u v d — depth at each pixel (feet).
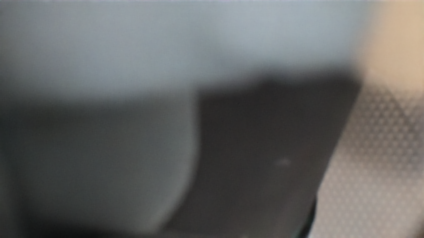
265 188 0.270
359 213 0.417
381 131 0.406
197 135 0.235
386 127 0.403
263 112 0.248
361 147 0.417
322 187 0.440
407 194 0.391
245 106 0.241
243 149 0.250
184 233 0.253
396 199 0.397
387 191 0.402
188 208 0.248
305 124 0.270
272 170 0.268
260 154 0.258
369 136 0.413
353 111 0.423
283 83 0.247
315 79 0.260
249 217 0.272
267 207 0.278
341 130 0.316
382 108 0.406
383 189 0.404
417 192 0.386
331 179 0.435
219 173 0.249
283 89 0.249
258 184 0.266
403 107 0.395
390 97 0.402
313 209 0.358
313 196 0.325
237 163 0.252
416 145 0.387
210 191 0.250
